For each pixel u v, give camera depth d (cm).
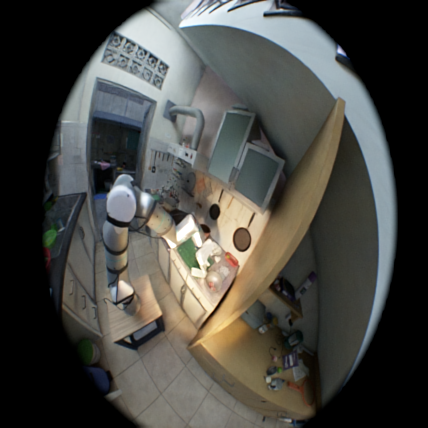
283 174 77.7
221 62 46.4
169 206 128.6
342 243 15.7
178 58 68.8
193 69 96.0
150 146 121.6
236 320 62.3
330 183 17.2
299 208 16.0
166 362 54.0
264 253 32.6
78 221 36.3
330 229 22.8
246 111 58.6
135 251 132.9
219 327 29.0
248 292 23.7
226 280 90.4
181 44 54.5
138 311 44.5
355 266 9.2
